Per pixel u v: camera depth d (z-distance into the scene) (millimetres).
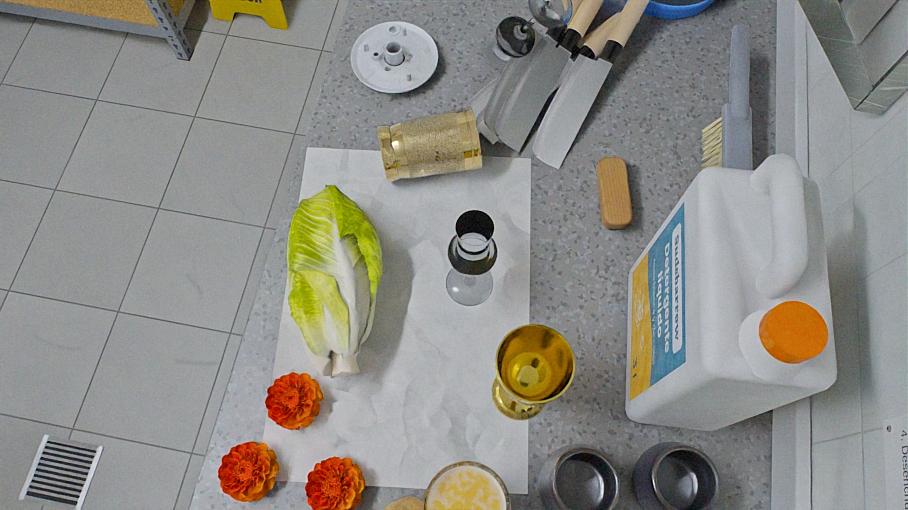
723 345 532
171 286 1771
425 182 885
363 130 913
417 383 786
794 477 701
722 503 743
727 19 995
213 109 1977
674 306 623
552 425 771
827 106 818
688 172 898
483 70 954
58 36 2066
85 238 1818
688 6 960
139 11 1932
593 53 932
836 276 725
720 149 875
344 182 883
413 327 811
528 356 713
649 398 678
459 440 763
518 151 896
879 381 614
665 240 678
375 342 804
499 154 903
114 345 1709
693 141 916
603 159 864
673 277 637
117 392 1665
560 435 767
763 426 775
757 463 759
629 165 900
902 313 598
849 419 651
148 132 1944
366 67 931
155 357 1700
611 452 761
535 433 768
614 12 997
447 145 825
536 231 862
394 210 869
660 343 655
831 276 736
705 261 564
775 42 981
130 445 1619
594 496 737
